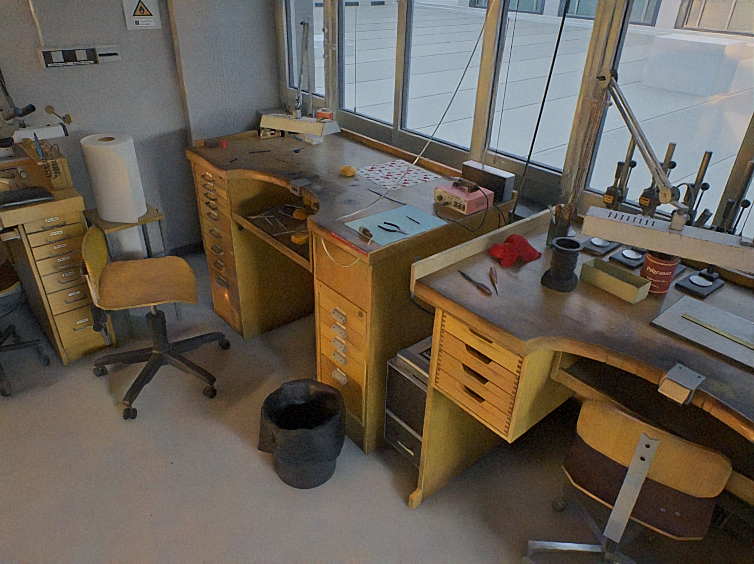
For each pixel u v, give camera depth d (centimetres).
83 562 190.4
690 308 156.6
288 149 276.3
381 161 264.7
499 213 224.2
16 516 204.9
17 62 278.8
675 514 151.5
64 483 218.0
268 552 195.4
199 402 259.0
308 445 201.3
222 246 282.7
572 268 162.1
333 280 209.4
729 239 142.9
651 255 166.9
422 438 198.8
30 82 285.6
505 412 159.7
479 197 211.0
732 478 127.3
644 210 174.0
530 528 206.9
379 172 250.7
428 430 194.5
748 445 136.8
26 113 235.7
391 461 232.2
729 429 141.3
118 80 312.0
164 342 264.2
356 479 223.7
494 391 160.4
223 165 252.6
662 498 156.6
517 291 164.1
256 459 230.9
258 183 263.1
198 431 243.4
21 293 321.5
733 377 132.7
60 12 282.0
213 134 353.4
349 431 240.3
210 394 258.8
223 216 269.6
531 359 147.4
